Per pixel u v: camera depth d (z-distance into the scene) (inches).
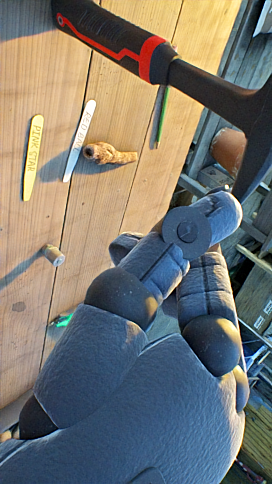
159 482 4.12
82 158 23.44
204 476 4.61
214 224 5.20
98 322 4.45
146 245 4.99
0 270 24.19
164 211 34.98
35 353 33.64
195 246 5.03
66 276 29.88
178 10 21.85
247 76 75.04
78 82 19.94
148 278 4.79
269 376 213.92
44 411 4.24
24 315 28.99
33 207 22.97
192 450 4.35
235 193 14.40
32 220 23.56
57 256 25.09
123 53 14.68
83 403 4.10
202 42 24.95
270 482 238.05
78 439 3.95
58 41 17.80
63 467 3.82
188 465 4.37
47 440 4.01
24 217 22.93
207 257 5.68
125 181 27.97
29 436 4.17
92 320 4.49
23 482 3.77
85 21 15.39
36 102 18.88
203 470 4.55
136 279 4.76
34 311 29.63
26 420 4.26
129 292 4.64
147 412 4.09
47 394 4.22
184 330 4.80
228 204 5.30
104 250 31.58
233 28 80.98
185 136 30.09
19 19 15.99
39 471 3.81
